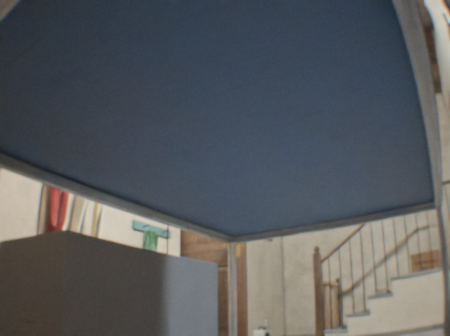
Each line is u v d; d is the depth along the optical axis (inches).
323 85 31.66
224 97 33.69
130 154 45.07
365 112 35.73
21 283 22.00
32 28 23.71
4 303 22.88
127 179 53.06
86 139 41.04
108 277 22.21
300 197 61.42
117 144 42.43
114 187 56.25
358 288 183.73
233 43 26.76
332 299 189.95
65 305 19.01
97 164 47.83
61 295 19.16
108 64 28.67
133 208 63.97
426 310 131.33
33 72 28.77
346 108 35.15
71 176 51.82
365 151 44.47
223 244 130.53
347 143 42.43
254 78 30.93
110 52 27.27
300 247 209.98
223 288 128.17
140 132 39.81
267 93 33.05
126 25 24.57
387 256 179.97
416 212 67.45
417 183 55.82
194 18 24.23
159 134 40.32
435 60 159.14
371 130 39.28
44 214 94.99
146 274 25.08
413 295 137.03
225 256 131.51
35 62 27.53
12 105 33.36
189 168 49.39
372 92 32.31
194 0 22.62
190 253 139.81
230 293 85.26
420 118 36.30
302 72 29.99
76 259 20.47
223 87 32.20
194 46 27.05
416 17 20.77
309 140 41.81
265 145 43.06
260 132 40.07
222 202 63.52
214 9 23.44
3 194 85.15
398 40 25.26
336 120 37.43
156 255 26.36
